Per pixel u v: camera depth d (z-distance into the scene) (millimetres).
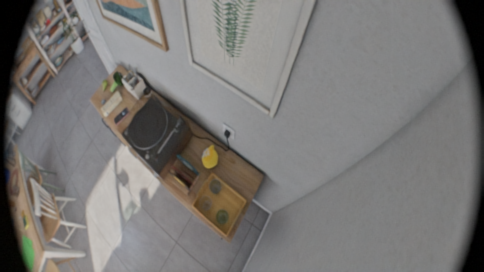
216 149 1146
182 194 1013
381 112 376
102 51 1539
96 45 1543
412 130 303
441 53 176
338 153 593
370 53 304
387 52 274
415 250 178
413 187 245
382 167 389
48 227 968
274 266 856
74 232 1379
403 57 252
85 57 2423
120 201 1643
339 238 447
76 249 1311
